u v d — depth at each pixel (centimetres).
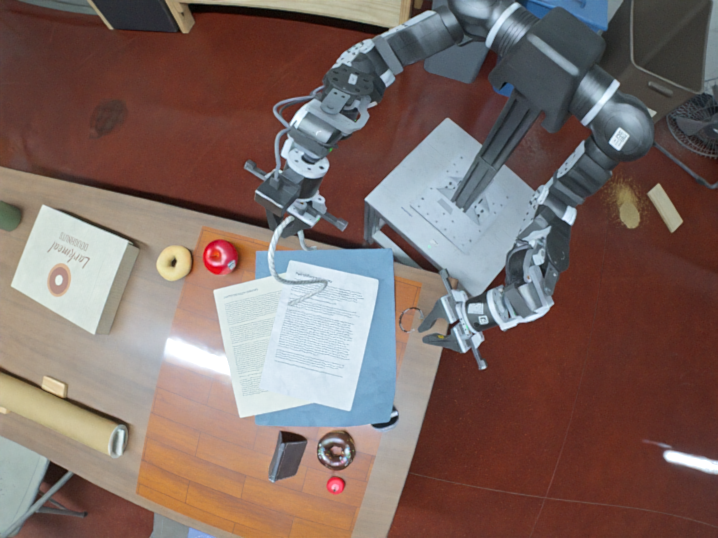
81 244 89.6
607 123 52.5
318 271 94.9
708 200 176.2
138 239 96.7
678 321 166.1
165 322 93.5
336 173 177.0
